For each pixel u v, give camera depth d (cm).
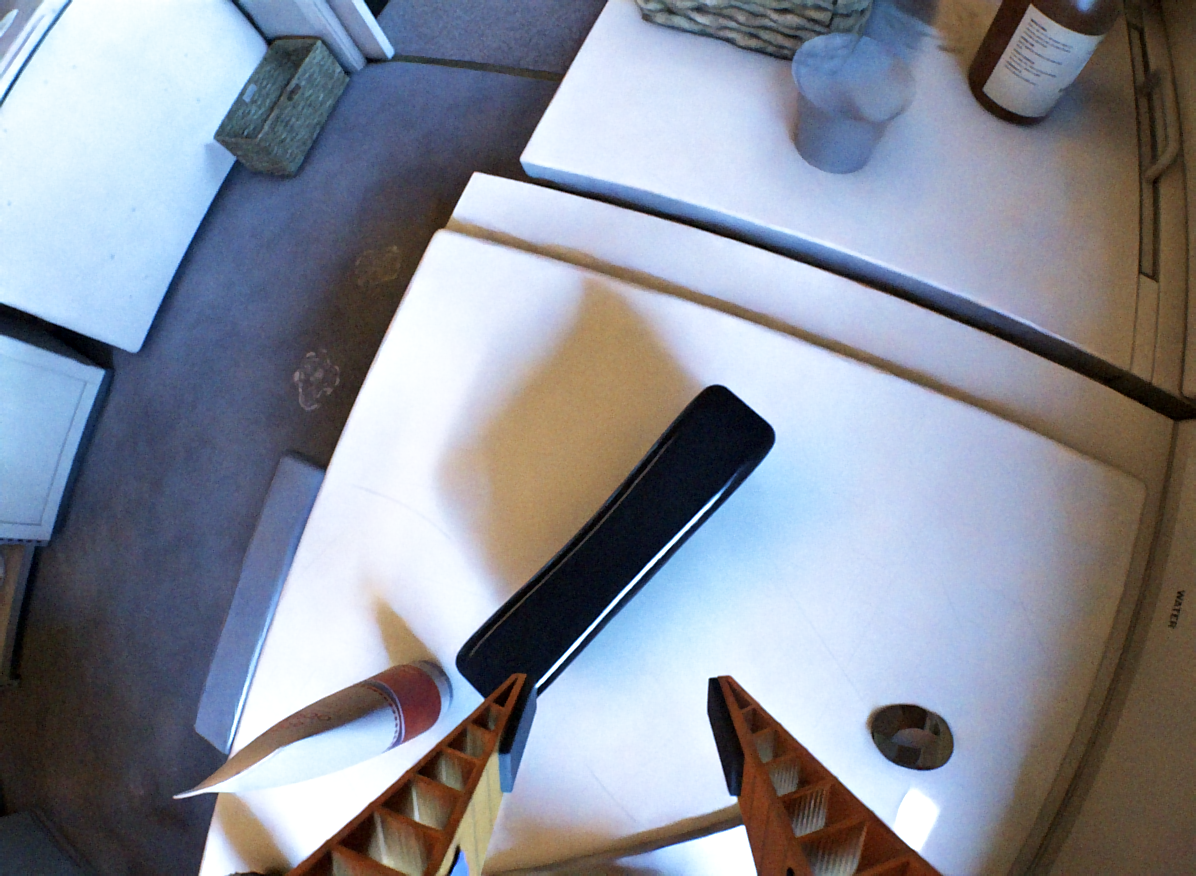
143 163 130.9
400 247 146.3
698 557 29.7
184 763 131.0
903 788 25.5
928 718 25.8
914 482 28.4
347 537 33.3
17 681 146.2
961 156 33.3
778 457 30.0
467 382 33.7
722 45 37.9
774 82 36.6
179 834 127.4
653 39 38.9
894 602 27.5
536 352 33.3
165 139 134.2
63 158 107.6
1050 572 26.1
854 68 35.8
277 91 158.7
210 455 145.9
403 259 145.4
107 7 98.6
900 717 26.0
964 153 33.3
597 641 29.8
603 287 33.4
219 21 131.1
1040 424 29.5
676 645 29.1
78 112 105.9
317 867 5.5
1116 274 29.9
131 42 110.0
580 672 29.7
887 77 35.2
